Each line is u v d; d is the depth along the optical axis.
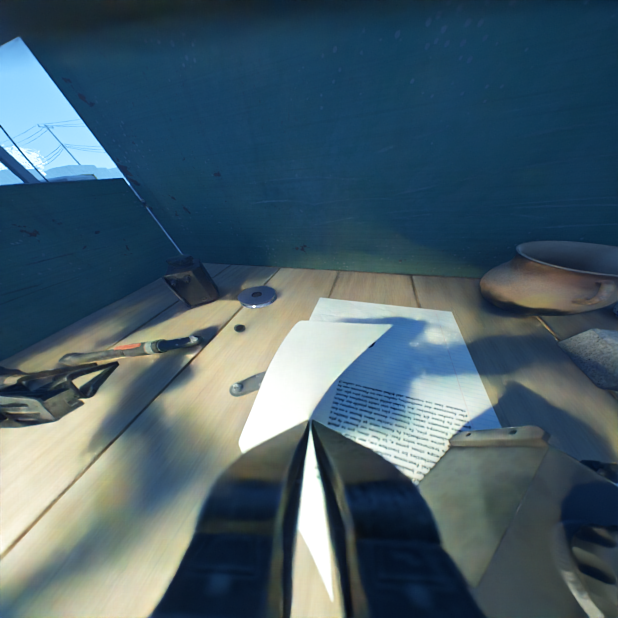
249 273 0.623
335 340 0.169
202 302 0.477
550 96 0.242
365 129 0.311
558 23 0.204
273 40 0.262
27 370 0.353
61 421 0.269
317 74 0.277
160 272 0.654
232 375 0.308
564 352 0.292
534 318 0.355
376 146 0.324
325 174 0.379
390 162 0.337
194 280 0.426
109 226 0.498
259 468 0.053
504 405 0.238
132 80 0.337
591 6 0.193
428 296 0.439
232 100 0.324
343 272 0.573
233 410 0.261
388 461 0.056
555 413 0.227
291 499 0.068
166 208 0.558
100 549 0.170
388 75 0.261
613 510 0.101
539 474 0.113
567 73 0.226
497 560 0.089
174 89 0.332
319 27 0.244
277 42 0.263
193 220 0.569
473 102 0.261
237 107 0.330
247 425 0.207
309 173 0.385
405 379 0.276
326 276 0.561
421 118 0.285
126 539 0.173
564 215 0.334
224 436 0.236
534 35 0.213
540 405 0.235
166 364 0.338
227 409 0.263
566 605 0.079
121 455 0.228
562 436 0.208
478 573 0.087
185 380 0.307
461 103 0.264
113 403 0.285
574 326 0.332
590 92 0.232
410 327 0.361
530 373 0.269
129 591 0.151
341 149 0.340
